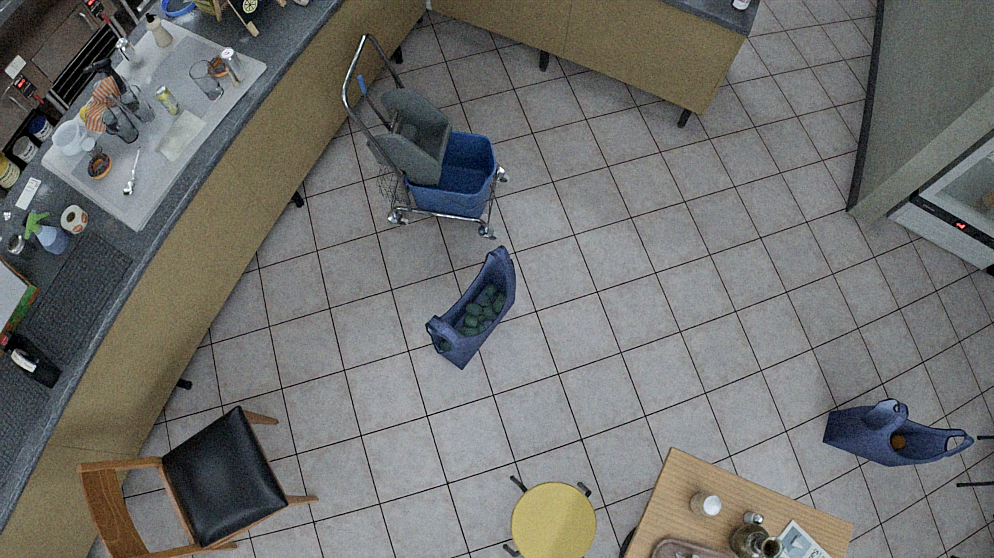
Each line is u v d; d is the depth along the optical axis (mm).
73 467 1770
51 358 1644
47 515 1687
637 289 2673
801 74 3166
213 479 1884
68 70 2915
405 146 2162
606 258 2728
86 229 1816
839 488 2328
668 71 2624
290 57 2081
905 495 2302
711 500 1548
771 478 2355
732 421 2450
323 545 2250
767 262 2727
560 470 2379
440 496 2336
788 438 2419
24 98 2604
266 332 2583
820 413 2456
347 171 2890
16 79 2502
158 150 1920
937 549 2199
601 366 2542
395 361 2544
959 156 2209
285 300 2641
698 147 2959
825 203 2851
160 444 2381
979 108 1852
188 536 1865
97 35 3010
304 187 2858
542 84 3093
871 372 2522
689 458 1698
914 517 2261
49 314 1699
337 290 2661
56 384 1613
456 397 2489
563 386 2511
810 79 3154
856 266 2722
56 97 2864
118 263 1753
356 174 2884
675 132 2991
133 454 2129
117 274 1756
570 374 2529
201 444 1938
